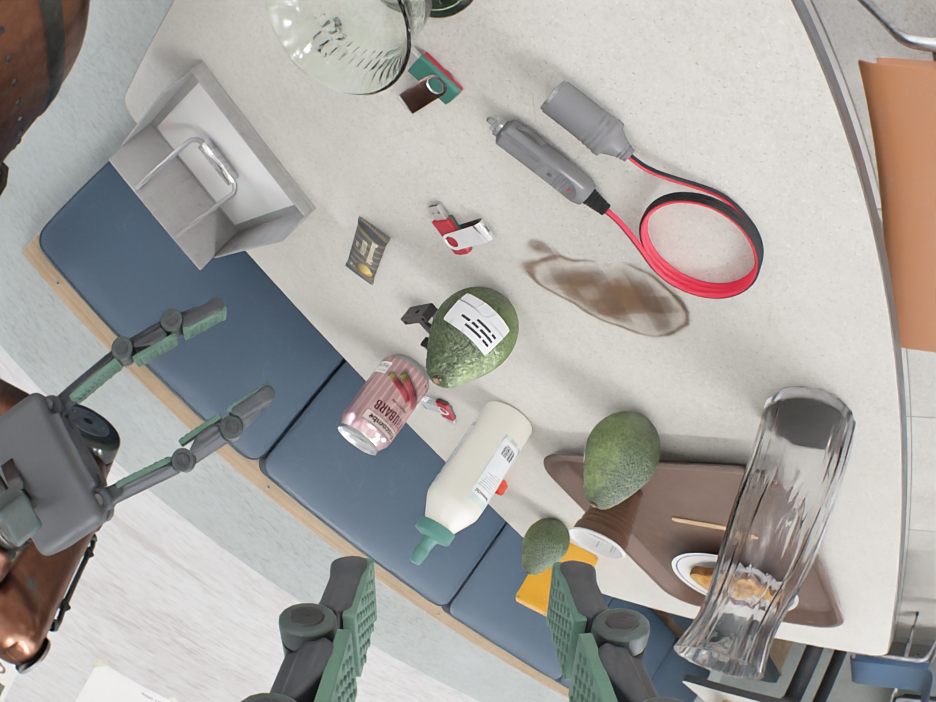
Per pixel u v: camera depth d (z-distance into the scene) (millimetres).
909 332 602
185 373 1022
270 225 613
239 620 1129
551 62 304
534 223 423
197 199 652
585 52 287
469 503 621
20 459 285
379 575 1358
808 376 380
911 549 1645
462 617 1485
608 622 146
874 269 282
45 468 292
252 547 1160
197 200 652
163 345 360
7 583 285
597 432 524
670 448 563
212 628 1085
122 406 982
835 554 540
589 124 300
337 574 169
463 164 412
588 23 270
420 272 557
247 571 1150
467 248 477
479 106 359
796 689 1487
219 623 1097
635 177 340
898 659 1417
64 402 326
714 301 383
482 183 418
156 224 960
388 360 714
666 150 311
